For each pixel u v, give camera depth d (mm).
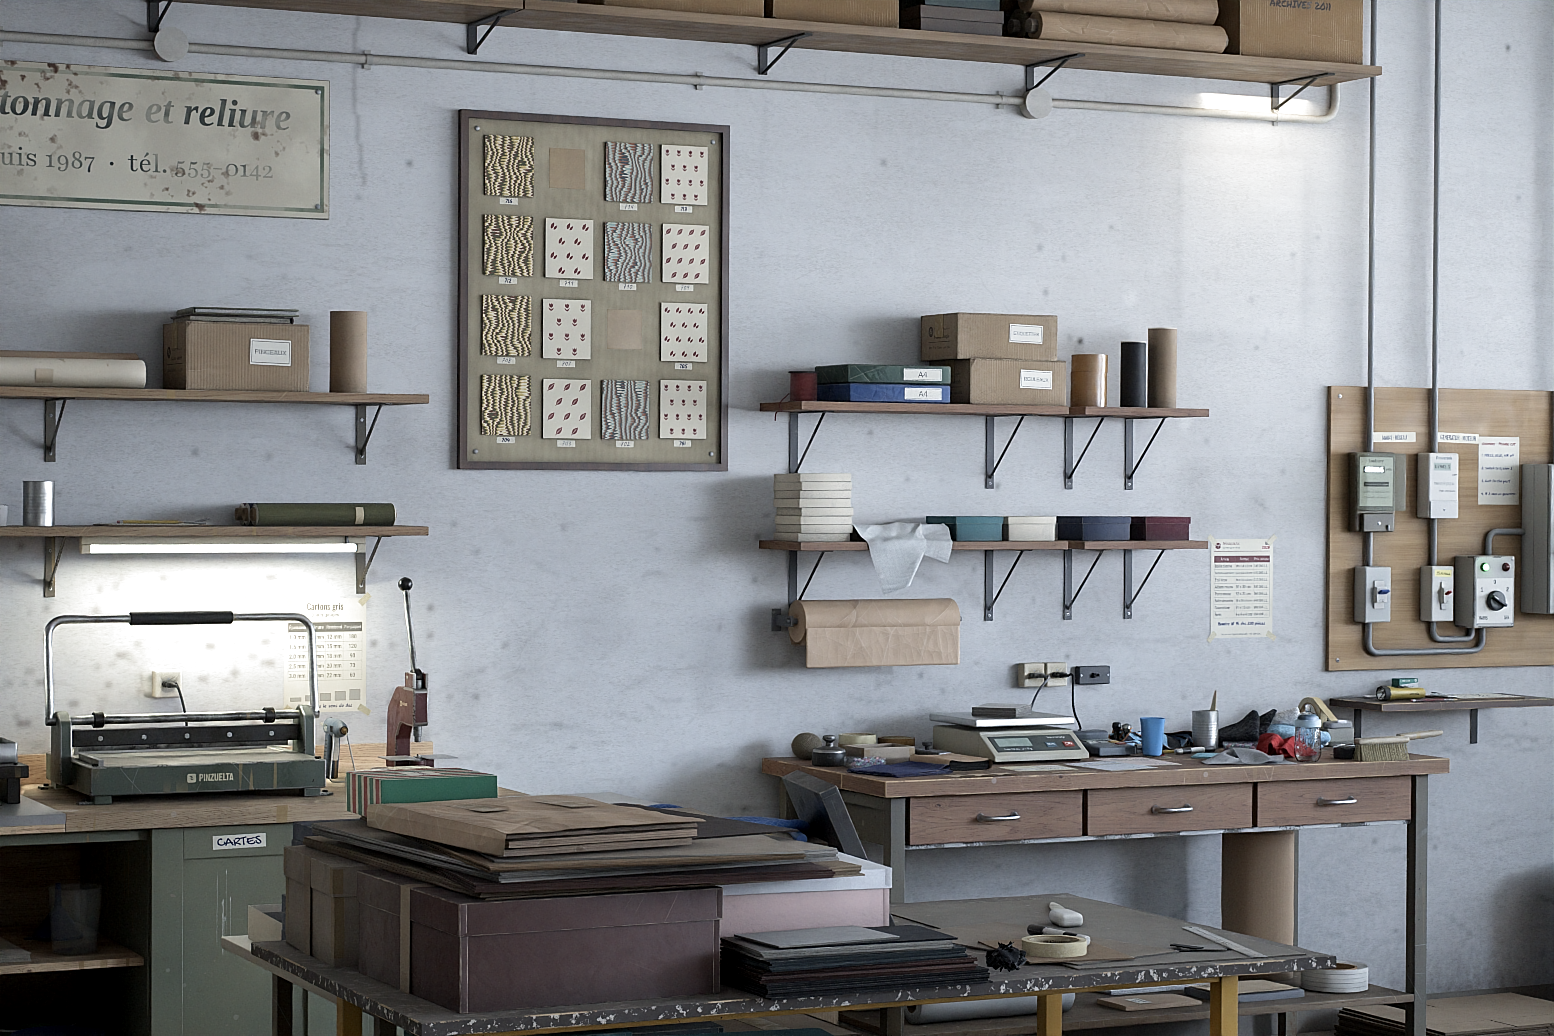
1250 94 8830
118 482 7432
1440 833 9156
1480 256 9192
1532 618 9272
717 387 8103
